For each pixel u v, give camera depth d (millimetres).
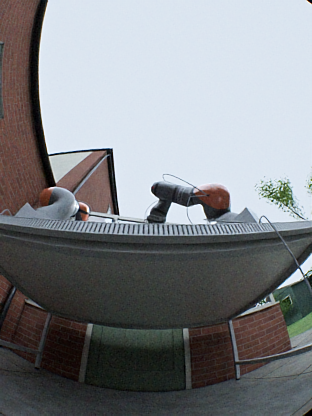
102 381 677
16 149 1616
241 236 359
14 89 1170
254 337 901
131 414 223
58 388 350
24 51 912
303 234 372
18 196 1785
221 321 1072
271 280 615
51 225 379
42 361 688
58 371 652
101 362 861
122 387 644
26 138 1787
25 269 586
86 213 1205
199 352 917
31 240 374
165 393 556
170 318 917
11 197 1632
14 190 1689
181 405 310
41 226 376
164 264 457
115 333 1147
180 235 357
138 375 767
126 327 1090
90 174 3462
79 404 234
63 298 775
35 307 1199
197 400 342
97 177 4212
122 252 366
